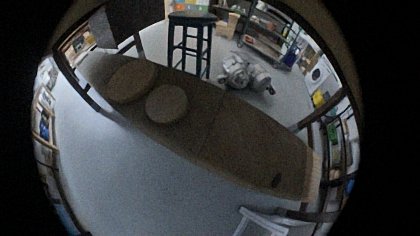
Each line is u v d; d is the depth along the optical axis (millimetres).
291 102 1053
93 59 605
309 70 1477
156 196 546
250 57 864
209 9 1418
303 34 1693
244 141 386
